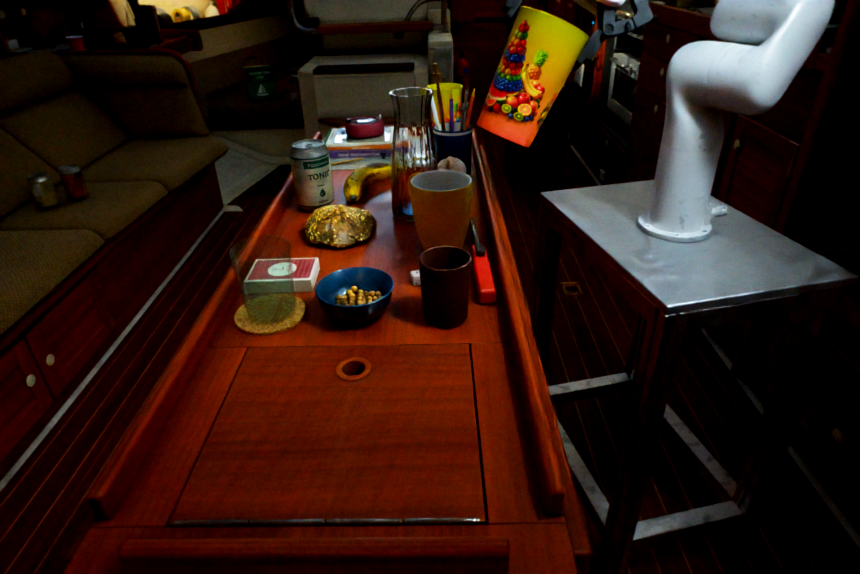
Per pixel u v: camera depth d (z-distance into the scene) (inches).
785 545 48.37
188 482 19.31
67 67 99.16
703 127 35.64
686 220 38.55
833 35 61.73
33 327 61.21
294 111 135.53
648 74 92.50
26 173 80.14
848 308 51.02
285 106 135.27
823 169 54.39
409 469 19.53
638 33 101.53
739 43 35.30
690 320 33.01
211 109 135.83
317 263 31.54
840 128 52.41
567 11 152.27
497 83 23.72
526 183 124.72
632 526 42.07
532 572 16.15
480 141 153.13
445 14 124.56
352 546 15.74
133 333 79.00
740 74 32.03
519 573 16.14
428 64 119.68
